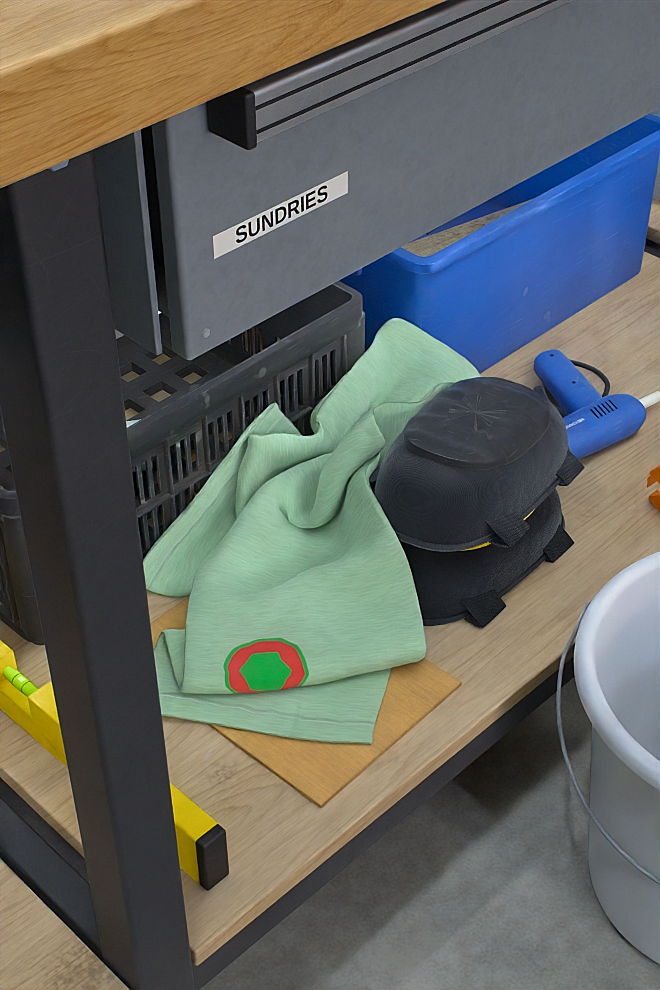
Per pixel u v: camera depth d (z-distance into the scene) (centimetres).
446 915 130.9
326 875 113.4
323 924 130.3
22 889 107.3
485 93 79.0
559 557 133.5
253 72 62.0
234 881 107.7
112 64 56.6
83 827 93.1
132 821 90.0
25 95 54.4
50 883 109.8
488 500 122.3
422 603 126.0
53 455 70.9
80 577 76.1
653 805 112.8
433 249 165.8
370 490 125.7
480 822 138.5
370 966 127.1
